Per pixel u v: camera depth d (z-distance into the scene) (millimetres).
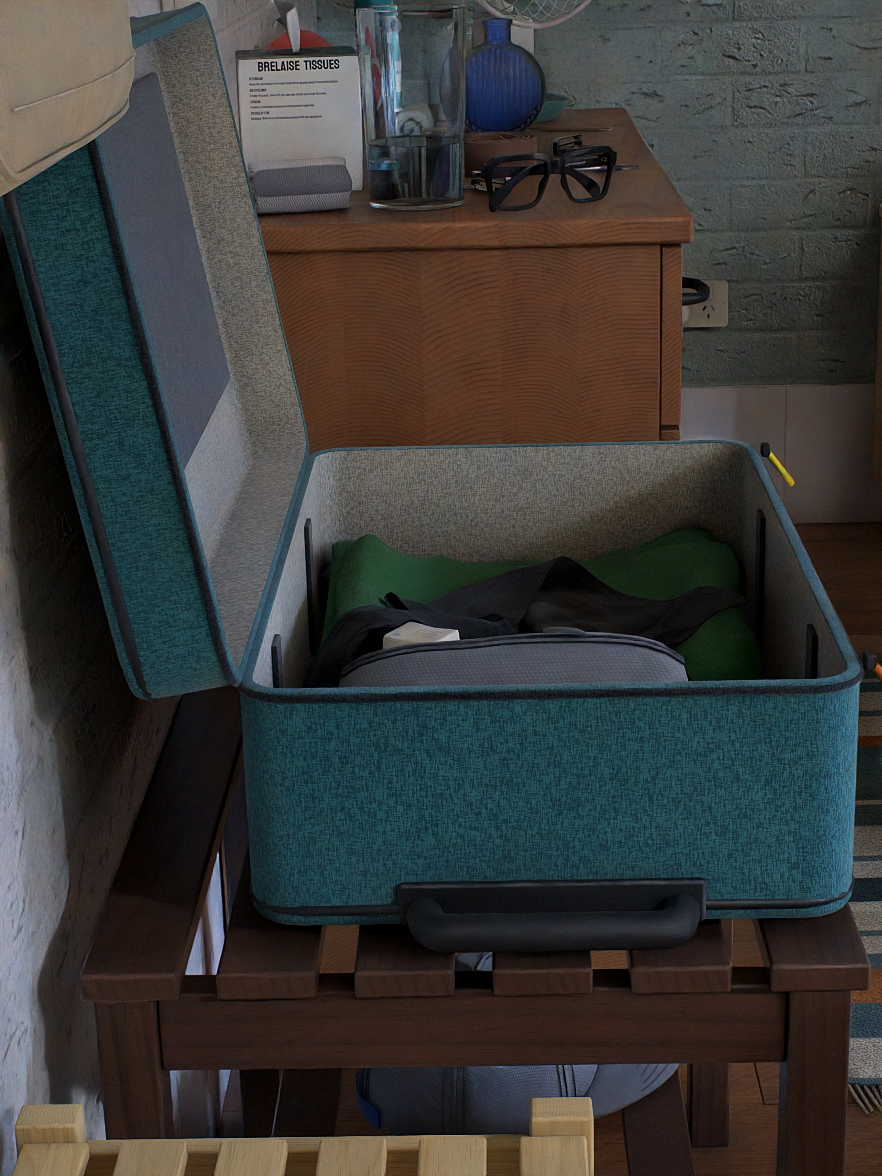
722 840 1232
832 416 3685
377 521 1739
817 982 1222
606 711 1207
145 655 1201
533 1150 1119
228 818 1829
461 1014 1244
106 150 1346
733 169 3561
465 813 1229
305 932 1273
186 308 1525
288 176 1848
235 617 1325
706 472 1722
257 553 1451
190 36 1617
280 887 1248
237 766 1531
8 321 1227
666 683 1206
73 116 810
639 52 3503
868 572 3485
